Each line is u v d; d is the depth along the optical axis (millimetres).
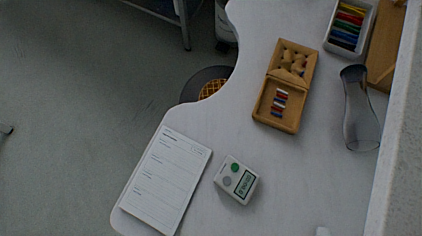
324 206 557
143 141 1402
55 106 1488
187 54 1625
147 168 584
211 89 918
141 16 1749
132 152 1379
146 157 594
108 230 1230
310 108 648
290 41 703
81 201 1282
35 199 1287
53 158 1368
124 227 543
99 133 1422
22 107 1487
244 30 747
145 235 537
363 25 747
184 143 606
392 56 687
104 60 1610
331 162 595
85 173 1336
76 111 1475
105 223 1242
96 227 1235
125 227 543
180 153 597
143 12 1763
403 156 182
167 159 591
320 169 588
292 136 620
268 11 774
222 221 547
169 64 1596
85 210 1266
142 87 1534
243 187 551
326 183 576
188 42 1553
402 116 195
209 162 596
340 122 633
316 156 600
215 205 559
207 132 625
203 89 914
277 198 564
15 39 1679
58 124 1444
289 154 603
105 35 1687
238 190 549
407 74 210
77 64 1600
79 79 1558
